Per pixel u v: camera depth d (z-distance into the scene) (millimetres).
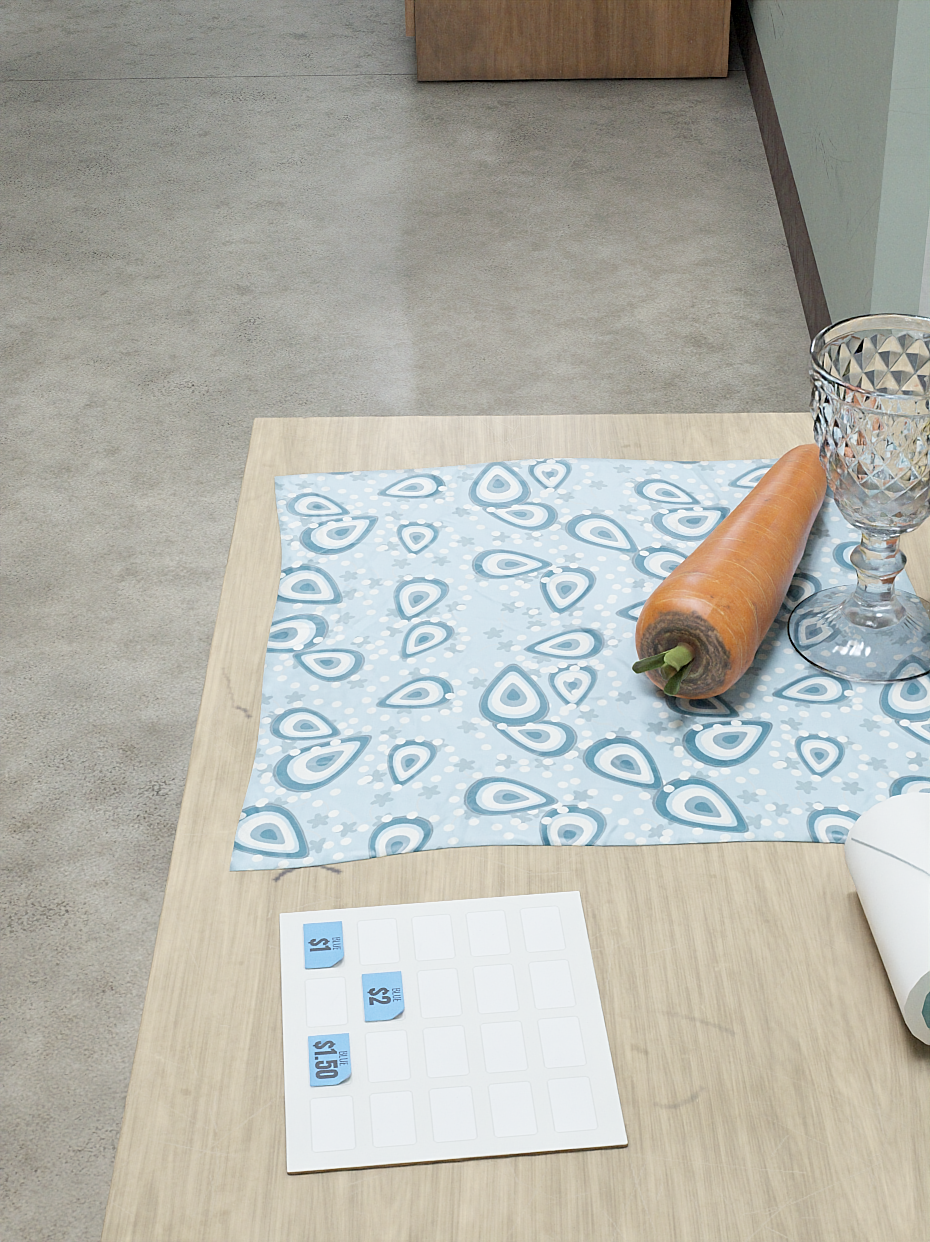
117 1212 836
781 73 3585
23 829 2343
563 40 4005
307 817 1024
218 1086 888
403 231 3538
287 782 1045
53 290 3392
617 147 3799
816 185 3180
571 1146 856
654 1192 839
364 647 1134
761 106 3851
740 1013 916
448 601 1167
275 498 1256
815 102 3181
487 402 3076
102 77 4121
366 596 1172
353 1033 908
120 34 4308
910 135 2571
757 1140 859
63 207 3643
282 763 1057
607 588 1174
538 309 3305
